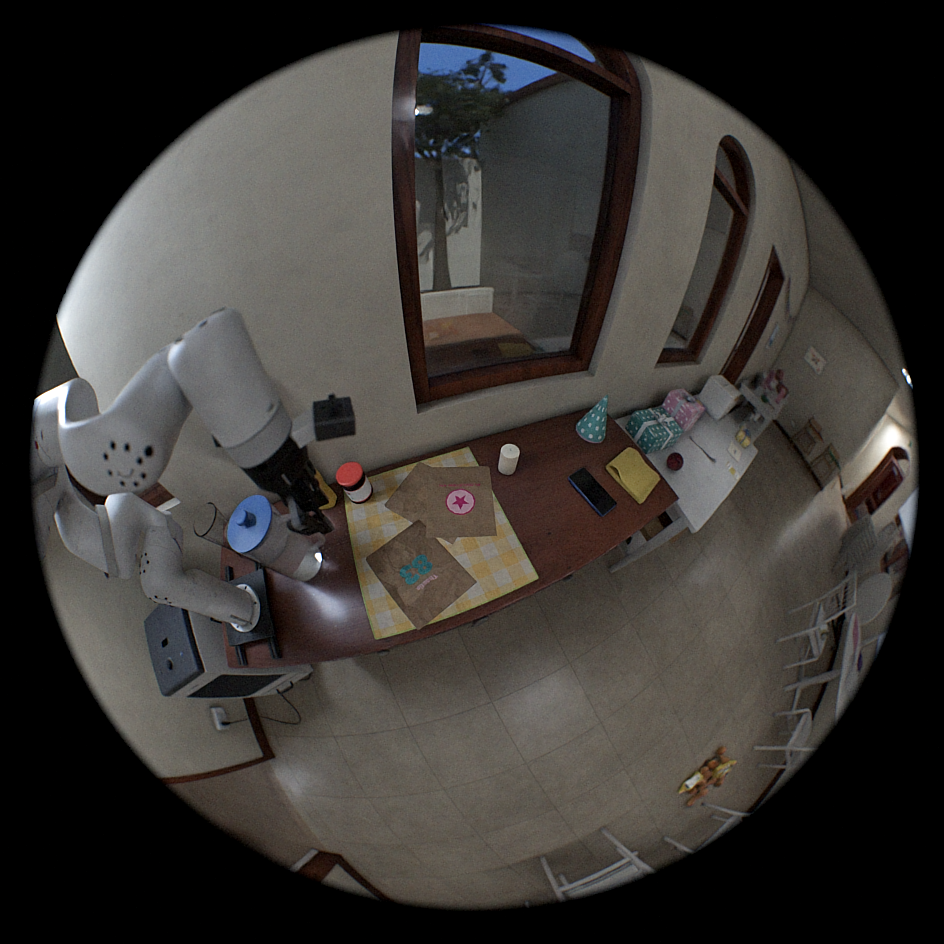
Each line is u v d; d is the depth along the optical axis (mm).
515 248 2489
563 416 865
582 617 1176
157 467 83
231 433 145
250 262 206
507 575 537
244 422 149
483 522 614
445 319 3449
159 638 241
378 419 587
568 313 2262
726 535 1416
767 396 1640
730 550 1331
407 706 870
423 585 516
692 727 581
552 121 742
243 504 365
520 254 2470
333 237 252
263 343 325
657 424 879
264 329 308
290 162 105
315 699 805
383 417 589
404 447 697
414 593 504
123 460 52
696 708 667
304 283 289
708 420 1109
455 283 3573
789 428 2338
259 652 359
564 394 793
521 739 764
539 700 904
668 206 299
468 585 520
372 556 548
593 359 751
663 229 366
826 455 1375
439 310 3390
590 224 1422
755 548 1301
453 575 533
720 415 1058
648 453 909
